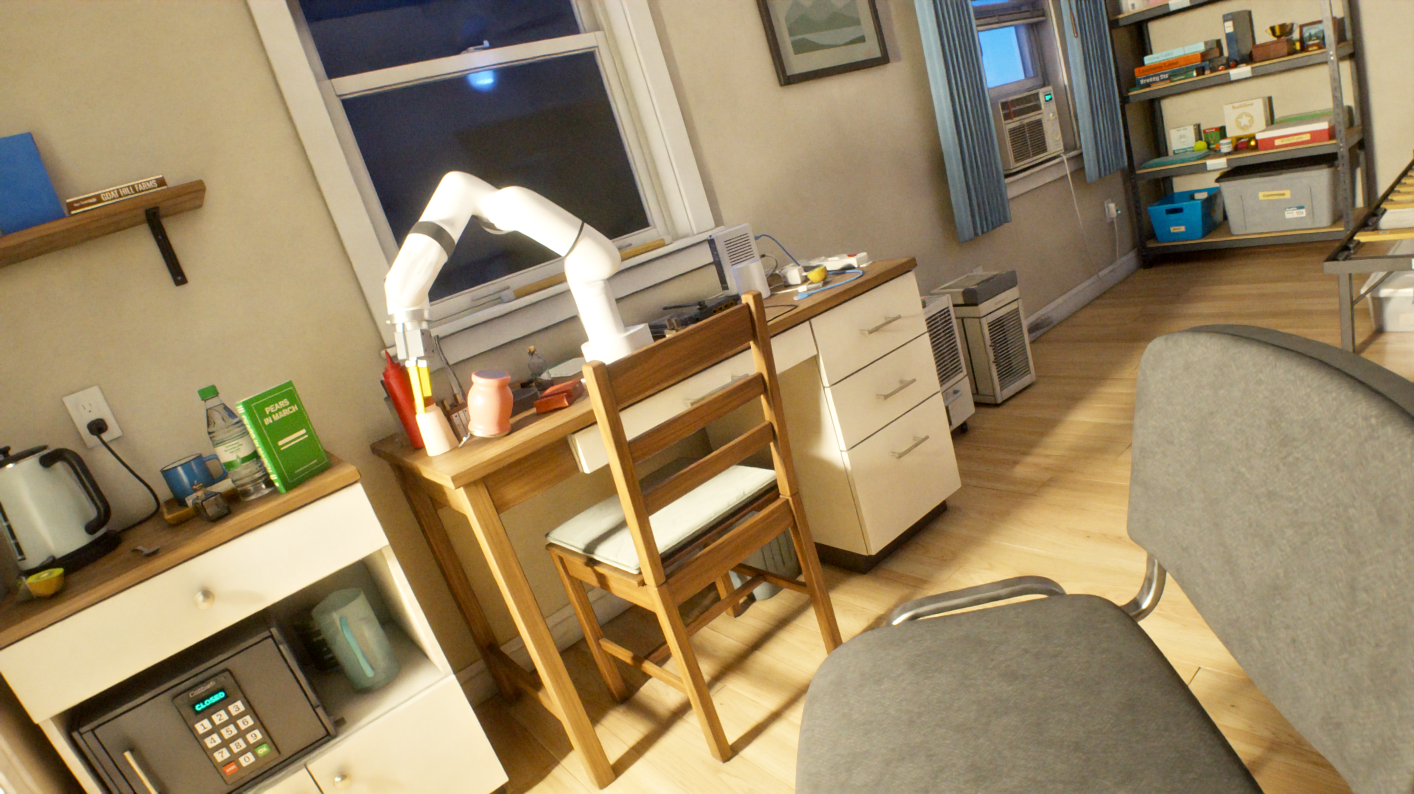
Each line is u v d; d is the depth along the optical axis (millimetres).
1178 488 772
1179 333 750
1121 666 795
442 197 1403
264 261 1591
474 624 1835
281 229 1606
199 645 1291
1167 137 3997
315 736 1325
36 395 1358
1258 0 3387
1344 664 516
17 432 1342
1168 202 3978
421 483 1597
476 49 1929
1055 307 3491
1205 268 3644
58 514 1214
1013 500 2123
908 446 1971
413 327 1391
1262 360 622
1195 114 3838
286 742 1296
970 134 2853
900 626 950
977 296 2656
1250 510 655
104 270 1413
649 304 2185
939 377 2529
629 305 2146
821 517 2018
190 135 1484
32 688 1040
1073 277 3594
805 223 2524
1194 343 720
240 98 1534
